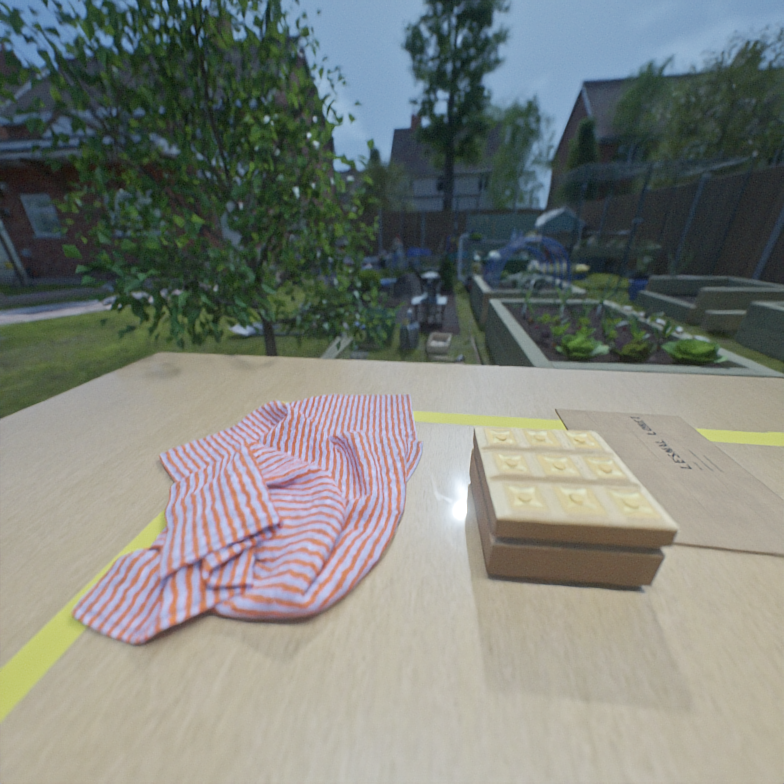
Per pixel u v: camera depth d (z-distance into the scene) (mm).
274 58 1713
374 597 312
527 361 1951
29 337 3927
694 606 300
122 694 249
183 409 653
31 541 375
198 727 231
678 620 290
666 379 748
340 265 2176
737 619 290
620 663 262
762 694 243
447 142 14396
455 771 211
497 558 310
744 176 5060
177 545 319
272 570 321
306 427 522
